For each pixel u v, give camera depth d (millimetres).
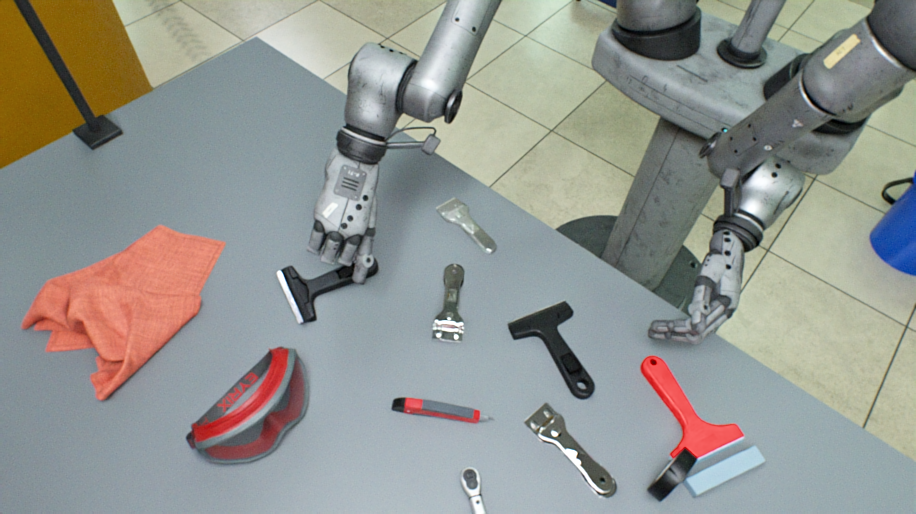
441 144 2126
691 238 1917
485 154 2106
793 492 772
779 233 1946
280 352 798
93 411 797
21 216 983
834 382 1639
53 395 808
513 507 746
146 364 839
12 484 741
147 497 737
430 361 858
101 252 948
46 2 1490
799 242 1924
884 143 2217
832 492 774
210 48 2395
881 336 1731
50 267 927
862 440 816
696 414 815
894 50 607
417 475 764
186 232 977
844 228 1967
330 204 752
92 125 1074
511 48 2478
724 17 2670
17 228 969
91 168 1051
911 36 589
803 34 2613
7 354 841
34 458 760
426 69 711
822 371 1657
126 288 871
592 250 1695
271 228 989
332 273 923
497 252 978
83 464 757
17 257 936
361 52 724
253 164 1073
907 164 2156
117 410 799
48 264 931
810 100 684
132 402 806
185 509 730
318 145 1108
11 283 908
